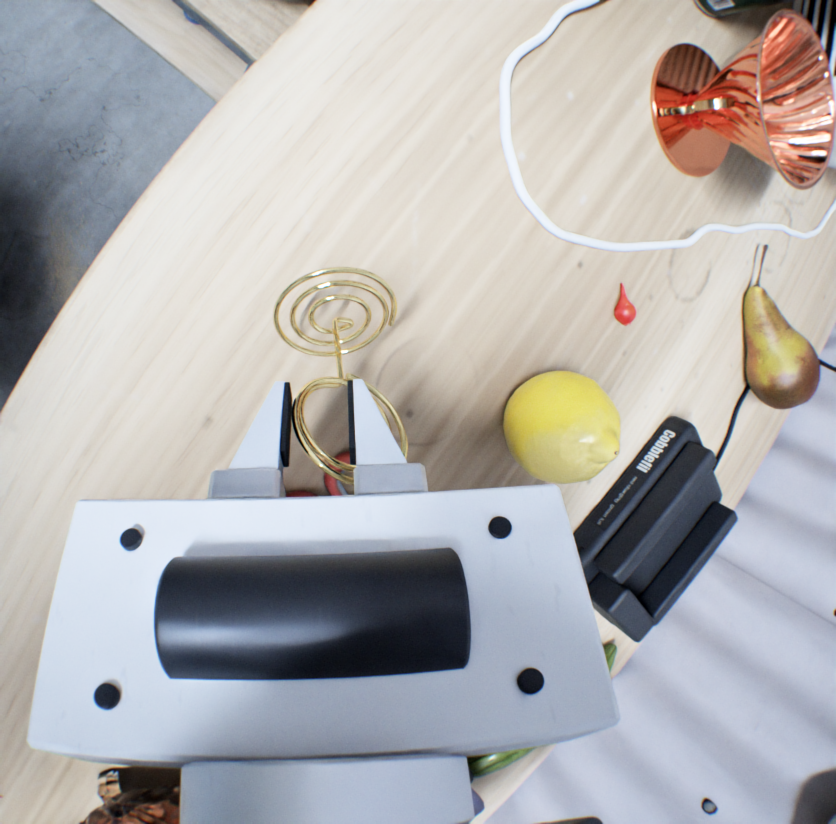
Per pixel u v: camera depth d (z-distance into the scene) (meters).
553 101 0.285
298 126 0.232
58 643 0.105
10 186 0.824
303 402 0.189
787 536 0.469
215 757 0.094
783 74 0.285
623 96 0.305
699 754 0.413
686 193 0.354
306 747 0.098
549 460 0.275
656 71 0.308
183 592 0.105
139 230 0.215
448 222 0.280
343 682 0.108
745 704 0.413
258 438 0.165
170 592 0.104
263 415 0.171
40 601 0.238
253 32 0.611
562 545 0.133
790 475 0.502
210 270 0.235
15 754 0.251
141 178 0.935
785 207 0.419
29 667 0.243
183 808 0.088
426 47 0.244
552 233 0.307
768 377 0.407
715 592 0.499
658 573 0.425
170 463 0.252
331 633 0.104
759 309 0.400
